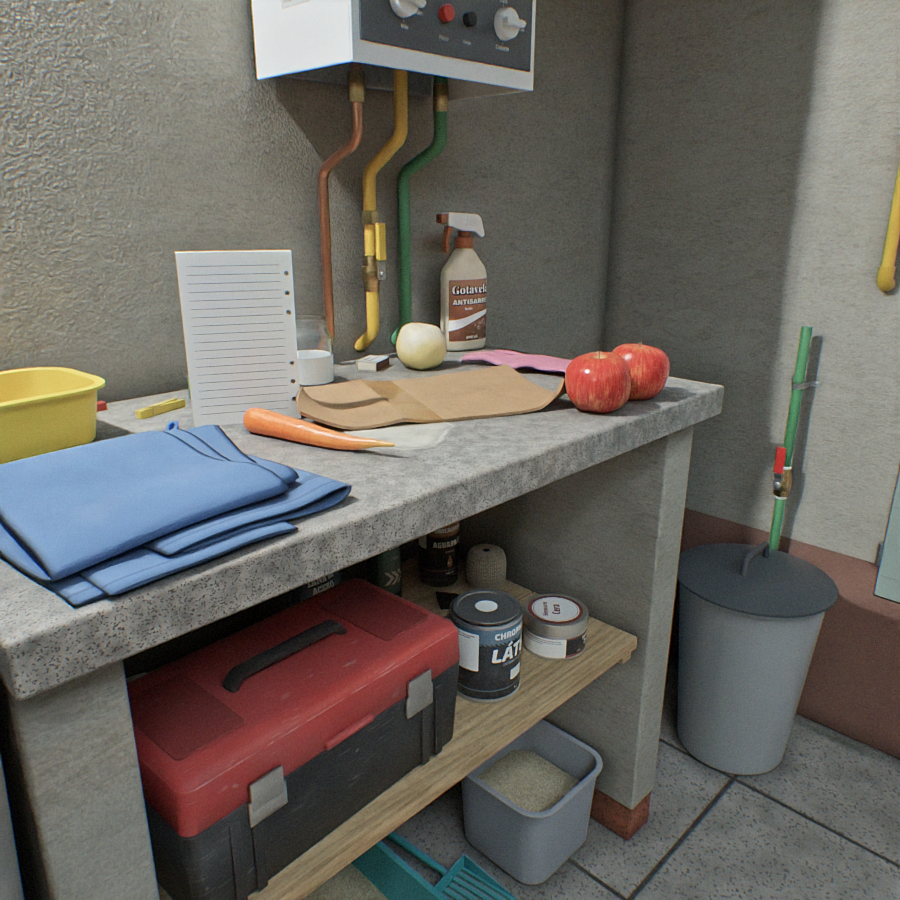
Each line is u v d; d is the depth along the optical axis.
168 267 1.059
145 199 1.015
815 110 1.441
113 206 0.988
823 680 1.682
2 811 0.510
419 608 0.998
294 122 1.148
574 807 1.309
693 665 1.540
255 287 0.898
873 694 1.611
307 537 0.626
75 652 0.503
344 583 1.063
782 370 1.594
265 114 1.111
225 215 1.102
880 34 1.342
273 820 0.784
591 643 1.243
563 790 1.384
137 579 0.531
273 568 0.606
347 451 0.837
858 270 1.450
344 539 0.655
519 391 1.089
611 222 1.800
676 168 1.658
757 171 1.540
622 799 1.373
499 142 1.473
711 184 1.612
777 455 1.560
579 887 1.300
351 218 1.263
